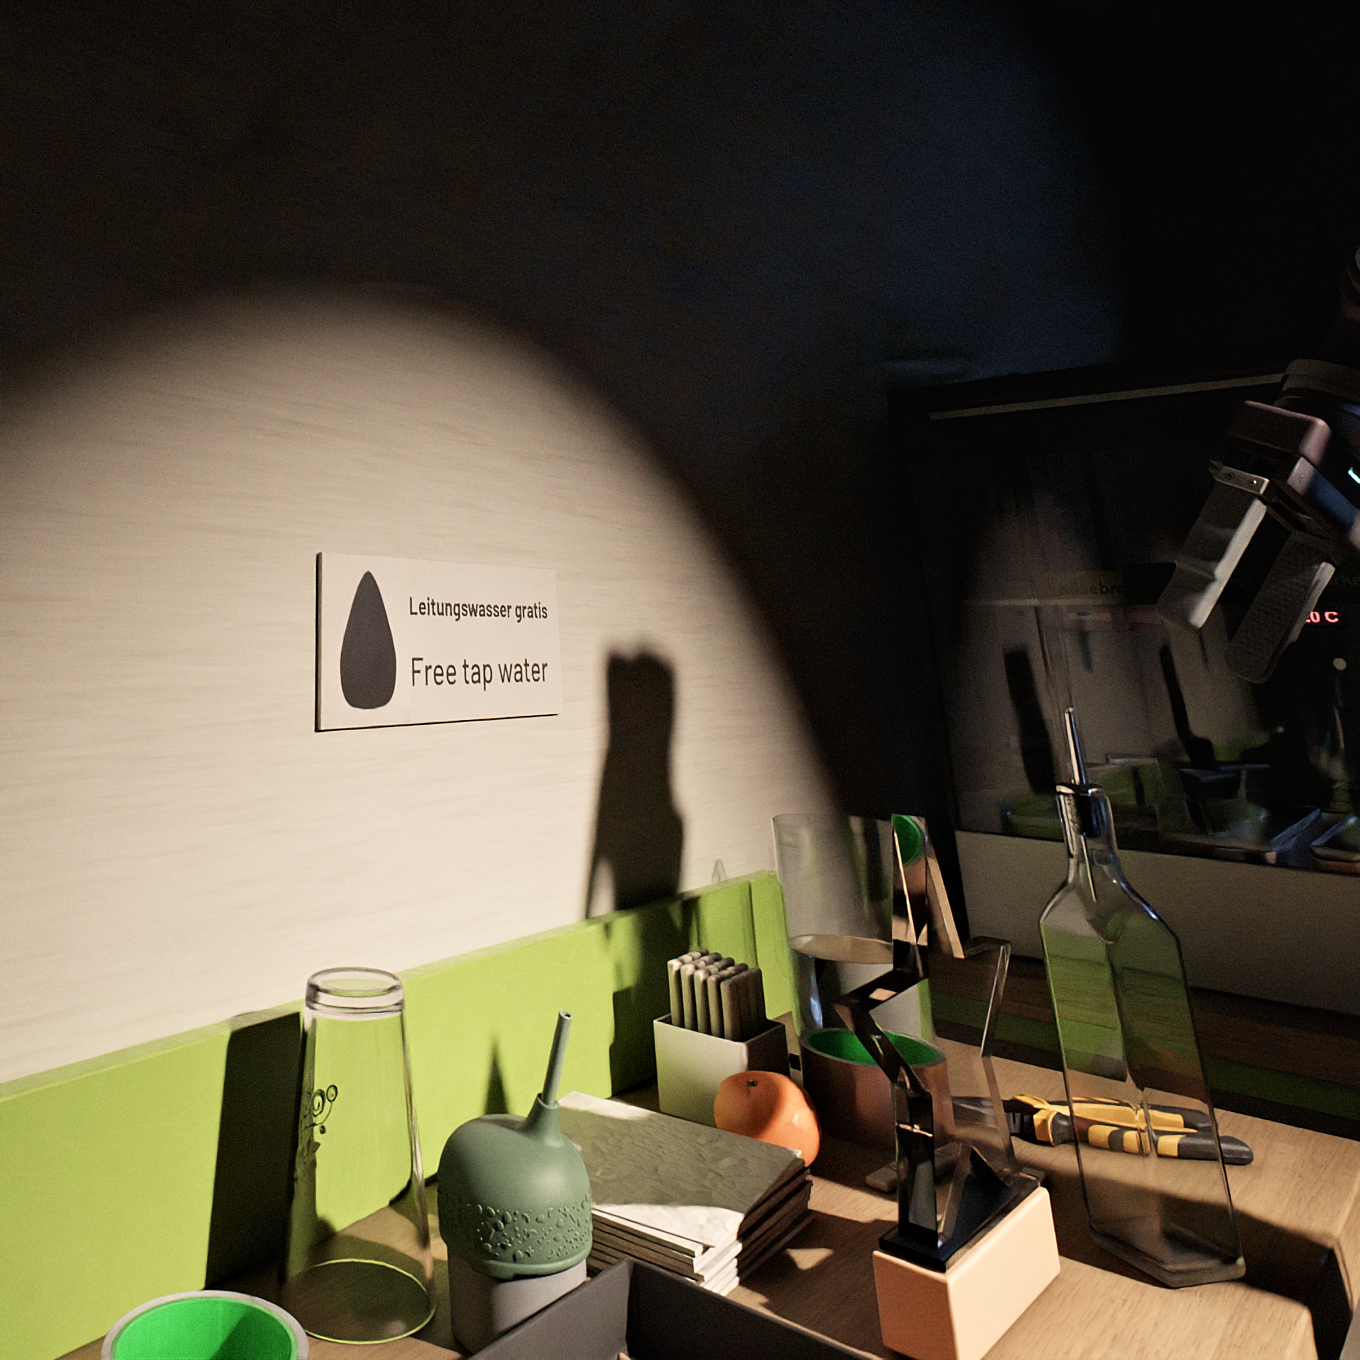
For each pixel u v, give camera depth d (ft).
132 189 2.655
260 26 3.084
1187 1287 2.158
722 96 5.116
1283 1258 2.263
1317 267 10.392
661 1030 2.963
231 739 2.510
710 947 3.479
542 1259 1.924
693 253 4.578
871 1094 2.759
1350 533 2.471
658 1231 2.139
